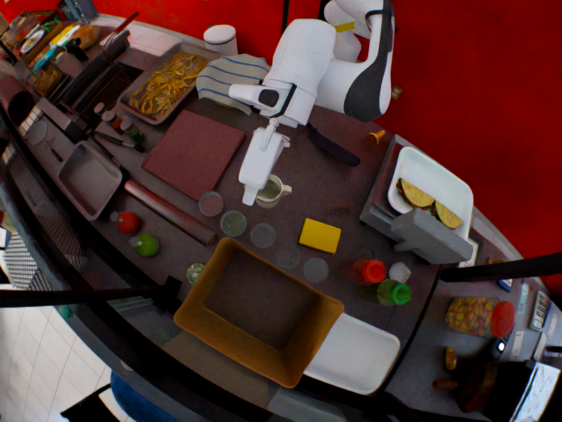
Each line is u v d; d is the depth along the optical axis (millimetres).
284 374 371
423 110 1305
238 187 624
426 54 976
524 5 357
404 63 1123
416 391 464
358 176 646
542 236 1118
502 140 992
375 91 318
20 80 789
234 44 1637
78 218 1104
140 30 2209
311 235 564
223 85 645
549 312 503
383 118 1610
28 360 1082
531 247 1291
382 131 671
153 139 660
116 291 296
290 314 536
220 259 455
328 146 645
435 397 451
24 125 658
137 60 865
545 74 500
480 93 906
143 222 587
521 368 369
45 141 648
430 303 545
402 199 515
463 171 1430
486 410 395
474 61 795
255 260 572
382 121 1642
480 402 393
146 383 407
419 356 499
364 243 592
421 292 554
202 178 612
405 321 531
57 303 172
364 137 685
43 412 914
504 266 341
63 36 869
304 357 366
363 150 671
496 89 807
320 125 690
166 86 711
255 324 526
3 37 1056
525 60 552
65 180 599
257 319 530
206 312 504
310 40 291
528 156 891
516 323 507
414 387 469
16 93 574
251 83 647
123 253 560
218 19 1636
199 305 506
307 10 1188
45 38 830
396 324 529
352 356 452
